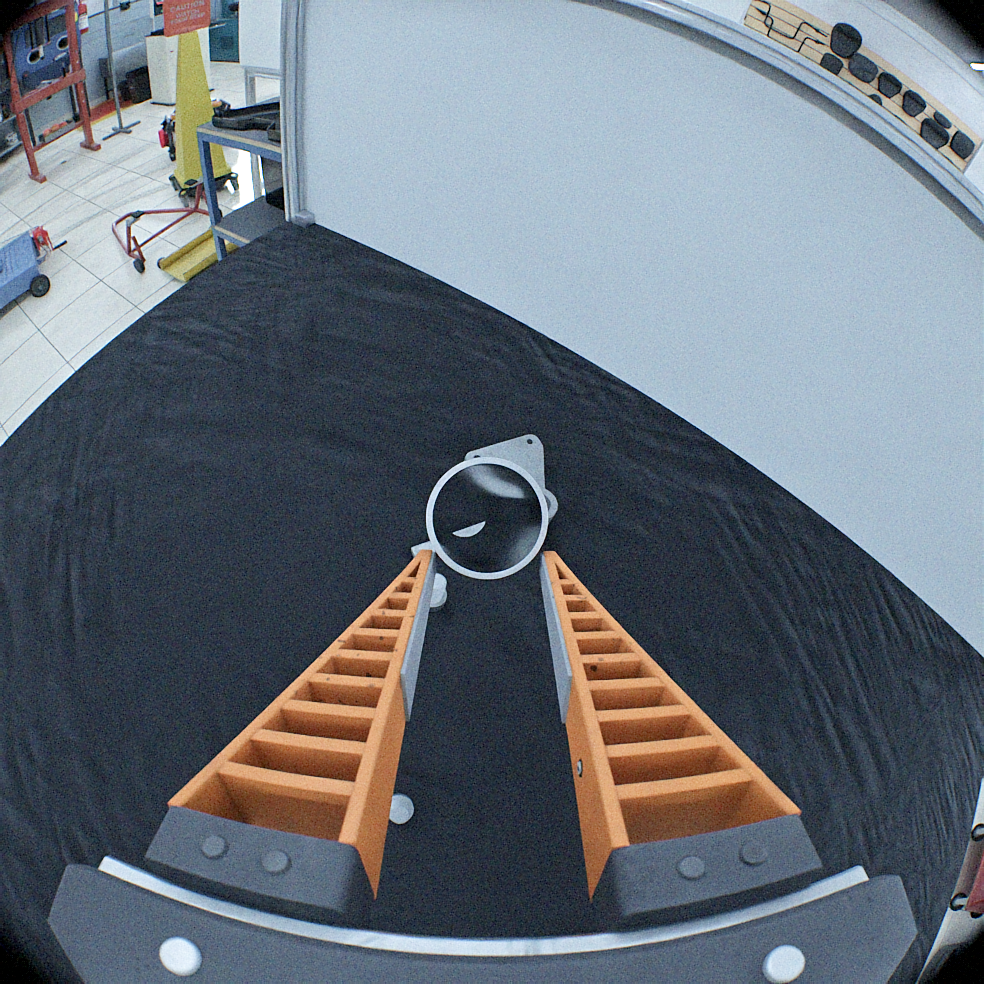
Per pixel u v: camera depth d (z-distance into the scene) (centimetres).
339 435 66.1
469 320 81.8
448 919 39.2
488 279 80.6
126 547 52.2
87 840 33.6
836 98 31.2
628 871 5.5
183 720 44.4
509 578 60.4
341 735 9.1
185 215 207.3
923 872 43.4
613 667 10.9
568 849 45.1
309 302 78.0
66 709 40.6
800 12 293.5
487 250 76.1
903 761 54.4
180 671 47.0
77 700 41.6
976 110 234.6
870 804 50.4
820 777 52.4
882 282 44.7
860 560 72.9
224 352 69.8
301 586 55.1
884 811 49.8
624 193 57.2
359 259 85.8
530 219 67.7
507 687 53.7
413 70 55.6
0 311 163.6
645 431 76.6
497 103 55.1
